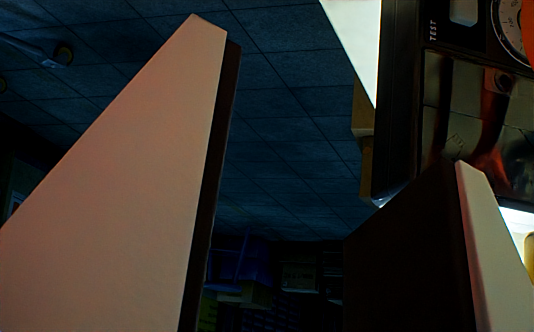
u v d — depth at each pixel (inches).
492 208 2.76
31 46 96.42
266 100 114.11
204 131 2.11
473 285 2.45
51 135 142.38
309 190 163.77
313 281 220.44
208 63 2.32
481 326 2.33
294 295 305.73
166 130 2.02
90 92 117.80
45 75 112.41
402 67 9.37
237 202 181.38
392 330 2.61
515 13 9.79
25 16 93.27
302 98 111.90
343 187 158.64
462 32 9.49
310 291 223.49
